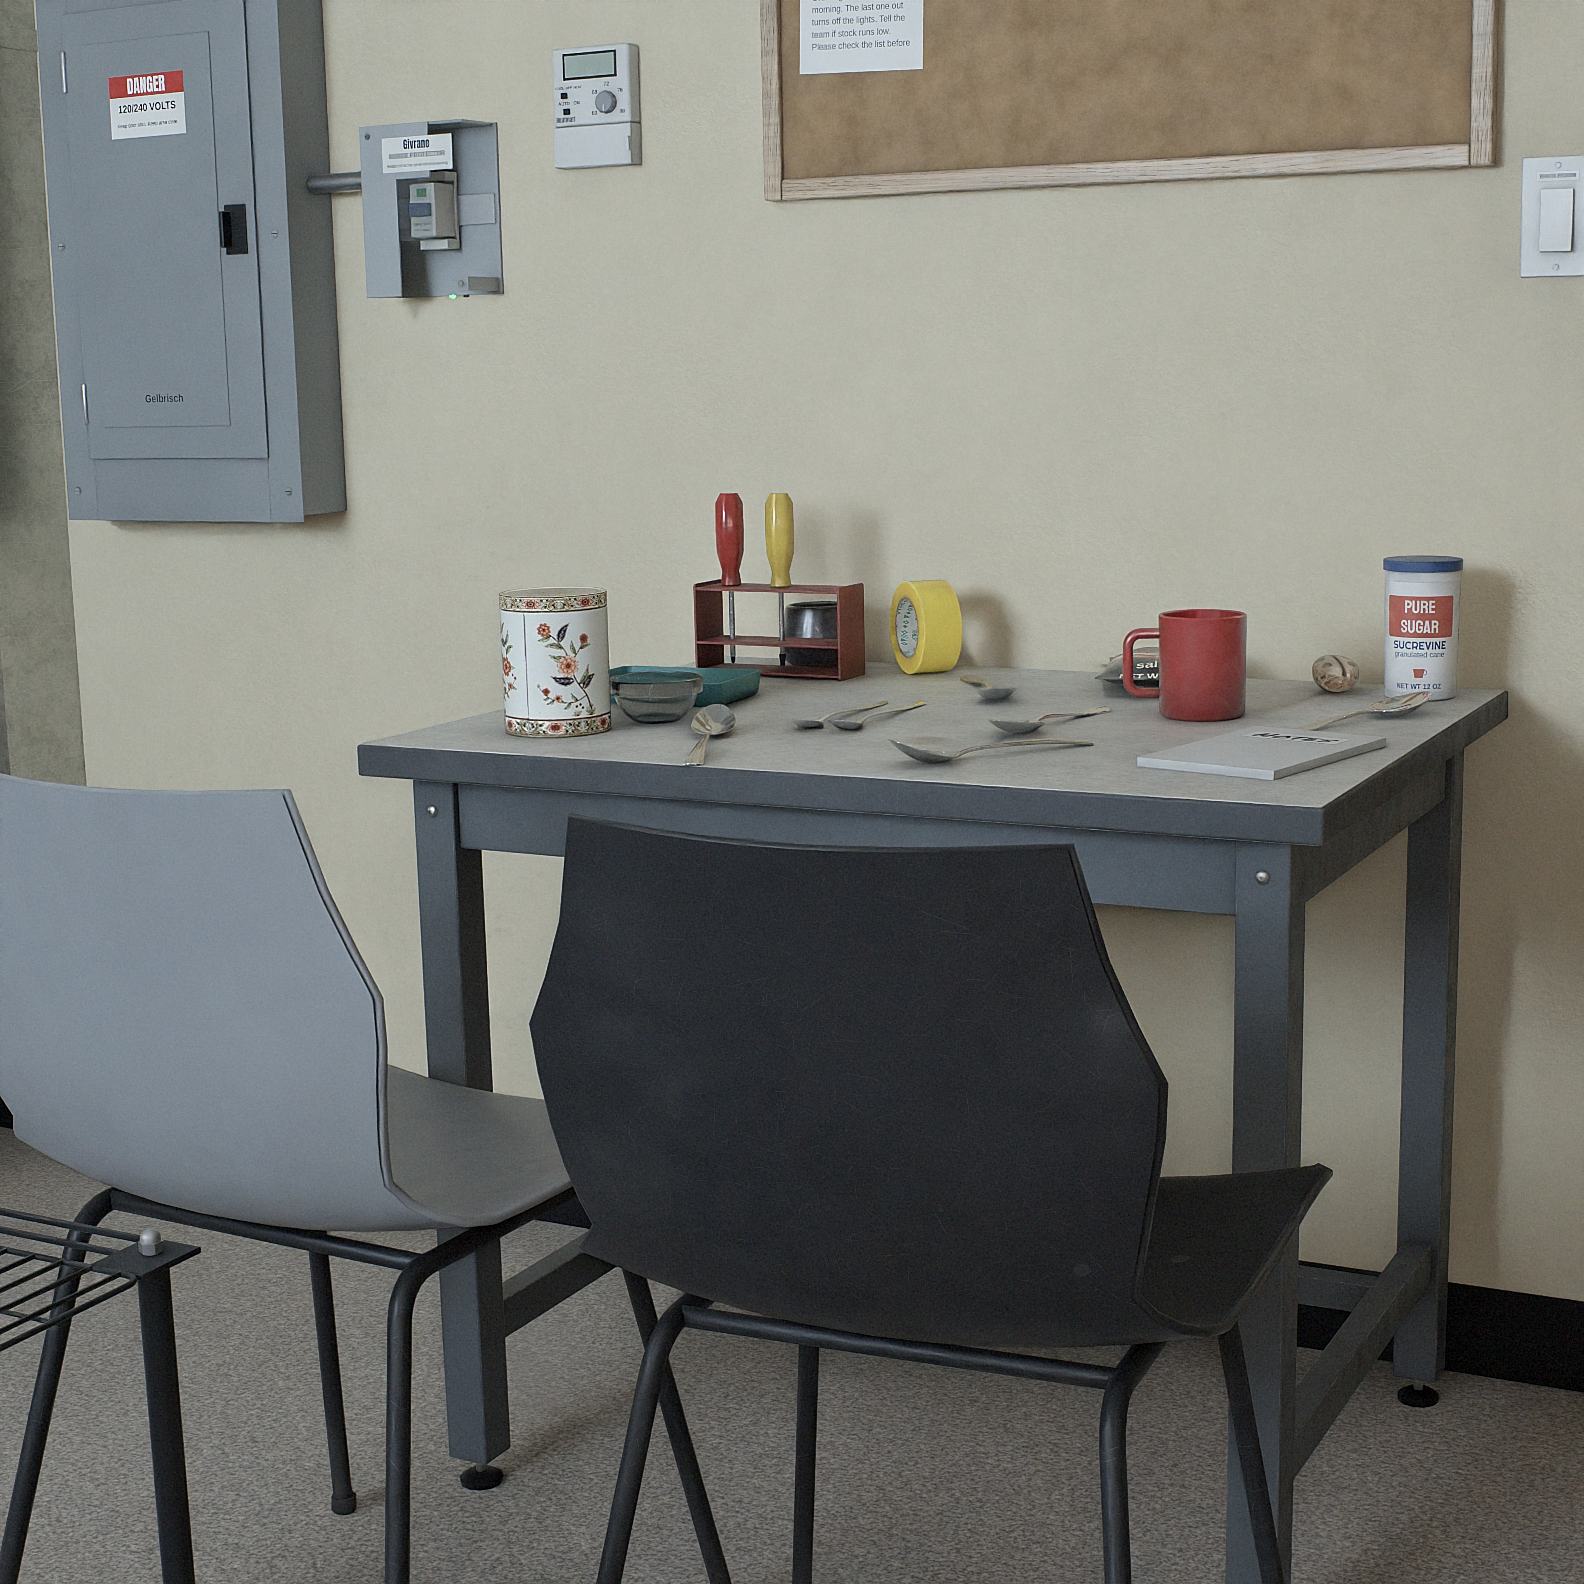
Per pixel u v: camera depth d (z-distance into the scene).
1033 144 2.578
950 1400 2.571
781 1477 2.403
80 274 3.093
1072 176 2.557
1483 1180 2.560
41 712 3.289
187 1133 1.761
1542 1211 2.536
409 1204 1.734
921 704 2.402
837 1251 1.529
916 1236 1.502
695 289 2.808
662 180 2.804
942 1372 2.642
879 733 2.241
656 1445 2.480
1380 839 2.177
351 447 3.069
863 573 2.772
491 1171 1.931
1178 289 2.548
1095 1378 1.586
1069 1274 1.490
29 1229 3.137
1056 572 2.665
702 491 2.849
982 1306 1.519
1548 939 2.486
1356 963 2.584
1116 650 2.648
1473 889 2.513
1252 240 2.503
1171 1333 1.514
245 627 3.197
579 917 1.549
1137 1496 2.344
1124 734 2.204
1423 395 2.450
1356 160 2.419
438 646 3.059
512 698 2.267
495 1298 2.369
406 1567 1.764
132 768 3.330
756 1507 2.341
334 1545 2.280
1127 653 2.295
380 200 2.901
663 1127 1.556
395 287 2.912
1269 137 2.463
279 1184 1.753
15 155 3.178
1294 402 2.512
